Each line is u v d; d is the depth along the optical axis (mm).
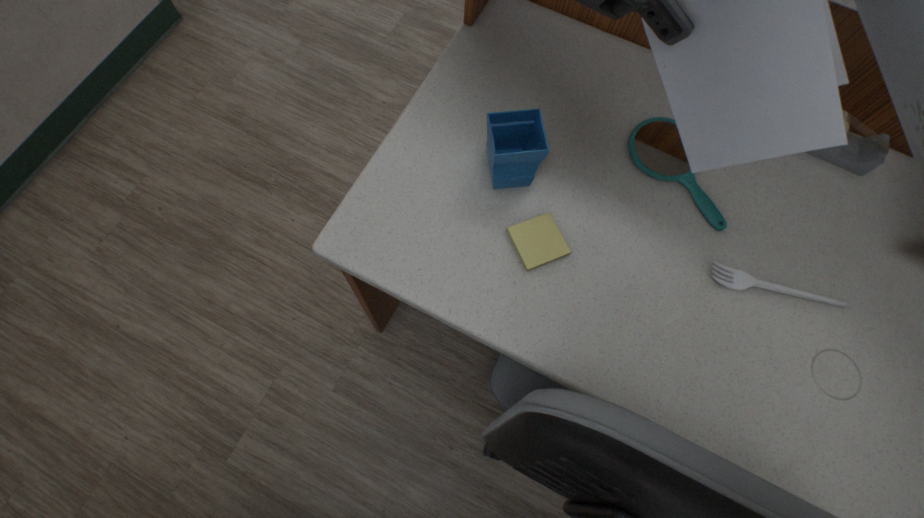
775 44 330
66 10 1486
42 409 1364
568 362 699
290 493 1301
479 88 865
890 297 741
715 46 350
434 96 857
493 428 631
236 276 1510
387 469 1325
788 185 806
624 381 691
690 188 790
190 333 1446
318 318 1468
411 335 1455
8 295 1477
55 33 1488
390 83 1775
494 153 696
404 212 778
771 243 769
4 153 1513
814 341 715
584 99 860
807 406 683
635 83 874
